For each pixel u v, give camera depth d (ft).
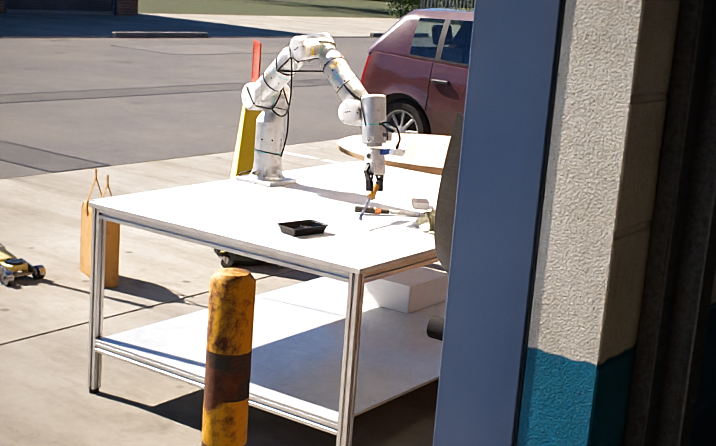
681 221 6.912
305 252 13.506
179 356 15.205
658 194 6.842
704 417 8.478
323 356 15.646
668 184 6.800
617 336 6.795
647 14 6.290
